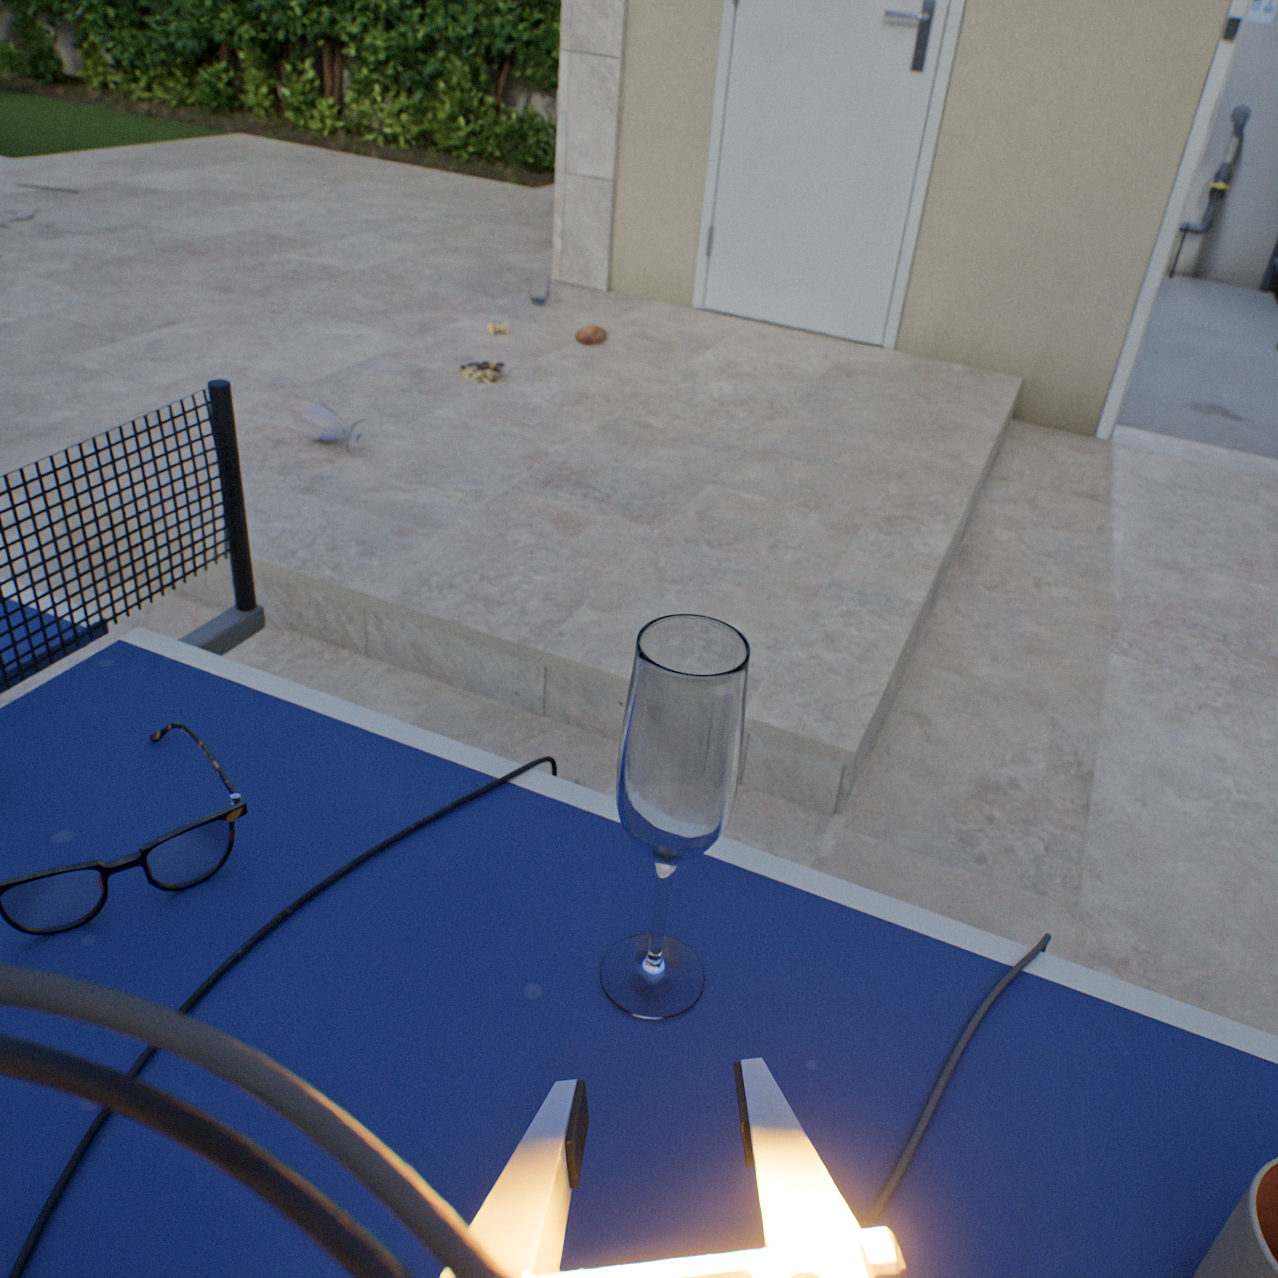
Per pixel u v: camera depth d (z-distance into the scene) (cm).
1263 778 213.2
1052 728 220.7
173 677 78.6
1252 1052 59.3
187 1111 11.8
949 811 194.8
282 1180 11.5
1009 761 209.6
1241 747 221.7
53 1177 47.0
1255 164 605.2
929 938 64.1
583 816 70.2
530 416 298.8
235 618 95.4
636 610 214.6
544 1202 21.8
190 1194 47.0
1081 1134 53.9
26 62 840.7
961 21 337.3
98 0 798.4
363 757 73.1
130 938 58.3
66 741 71.4
